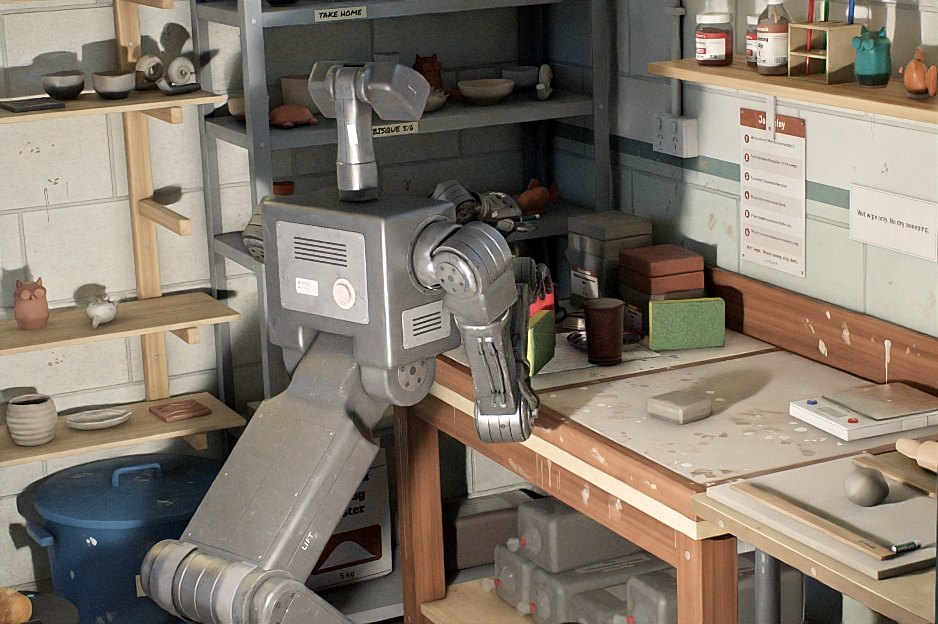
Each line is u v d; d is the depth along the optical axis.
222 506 3.041
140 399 4.194
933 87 3.027
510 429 3.145
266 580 2.906
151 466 3.975
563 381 3.560
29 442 3.863
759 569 2.912
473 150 4.428
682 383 3.517
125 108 3.750
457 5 3.971
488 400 3.119
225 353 4.249
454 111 4.074
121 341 4.149
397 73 3.024
